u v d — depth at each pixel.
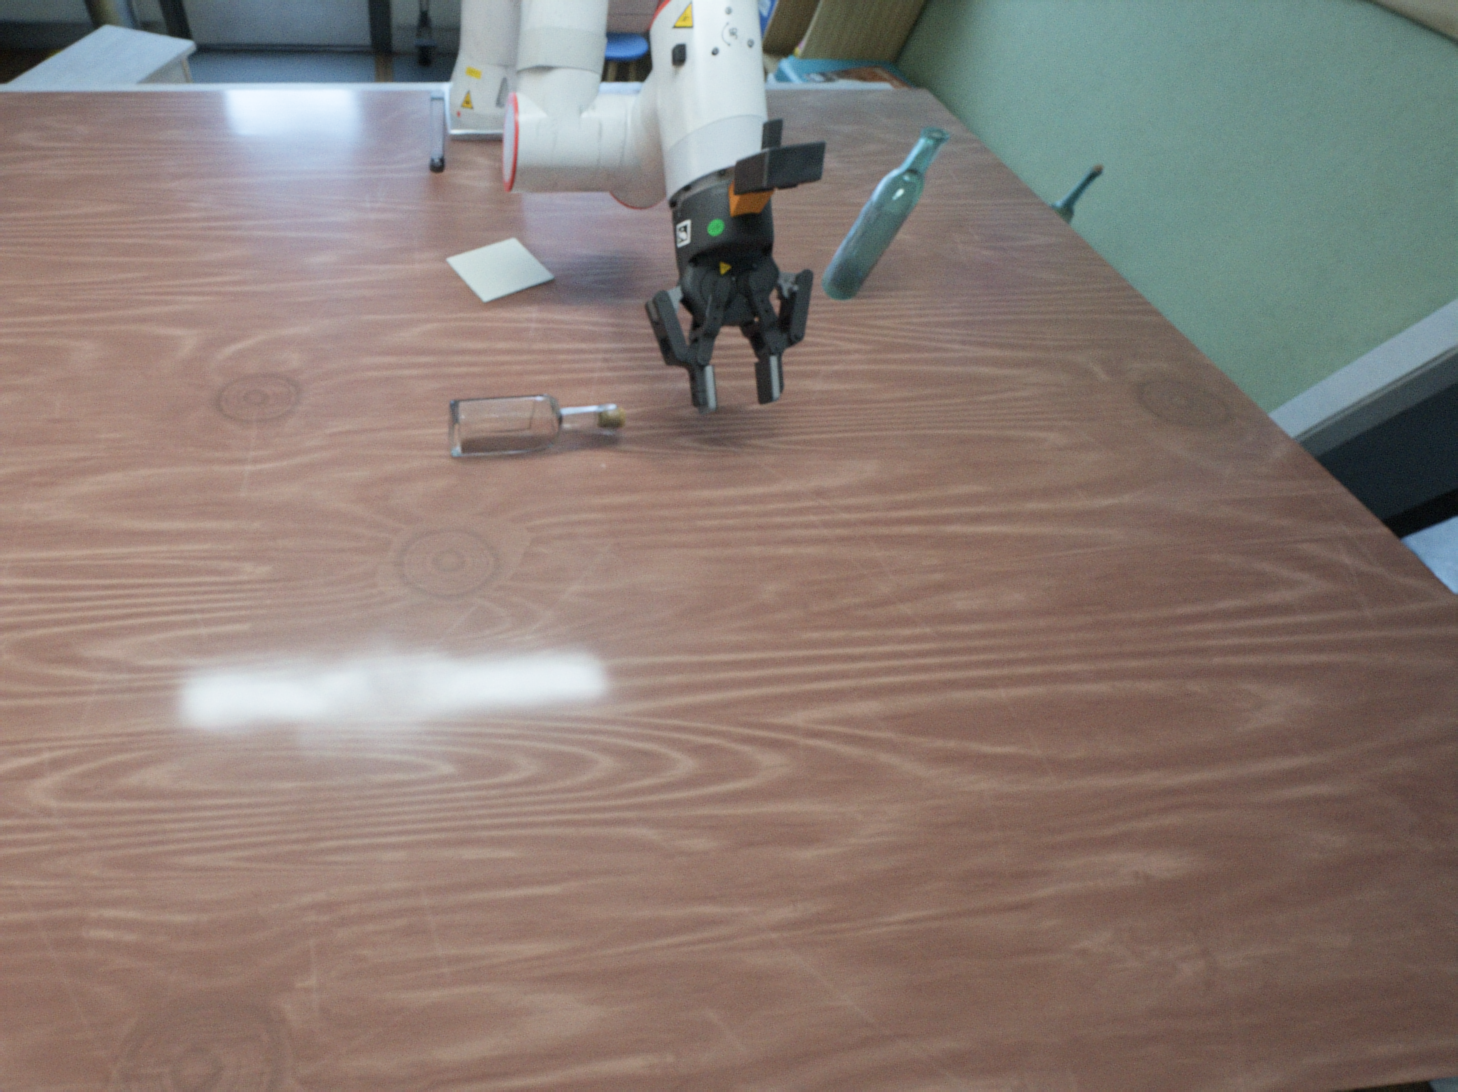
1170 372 0.680
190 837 0.410
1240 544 0.560
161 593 0.504
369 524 0.545
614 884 0.402
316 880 0.399
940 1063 0.358
